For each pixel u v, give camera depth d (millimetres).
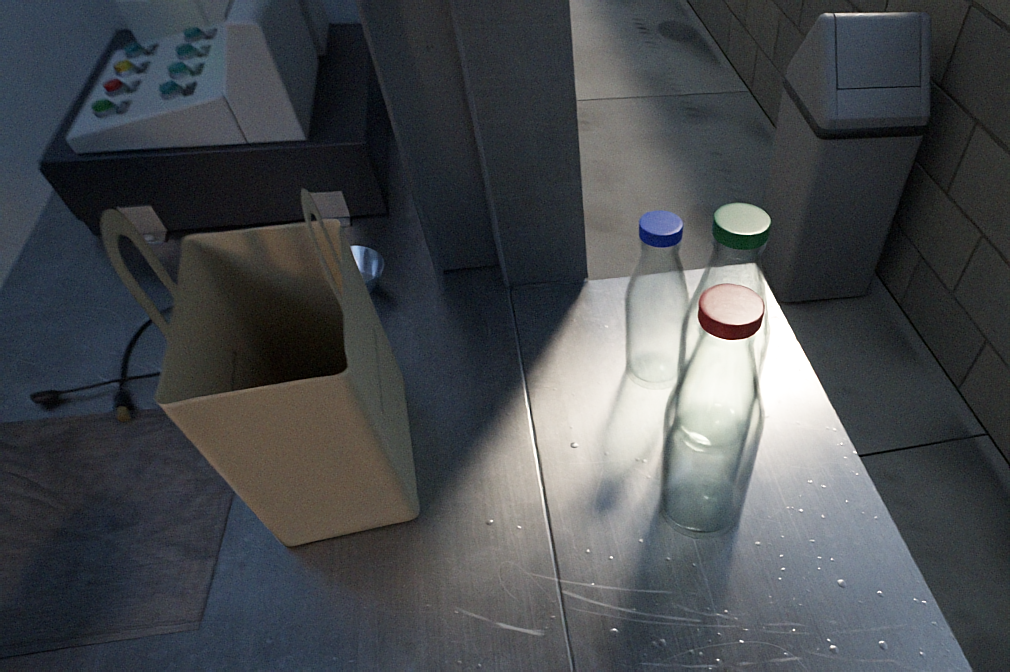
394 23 613
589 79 3354
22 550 568
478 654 540
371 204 884
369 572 578
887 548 626
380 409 546
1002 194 1809
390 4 601
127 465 628
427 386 714
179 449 642
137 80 808
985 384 2011
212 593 557
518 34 605
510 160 696
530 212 750
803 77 1909
